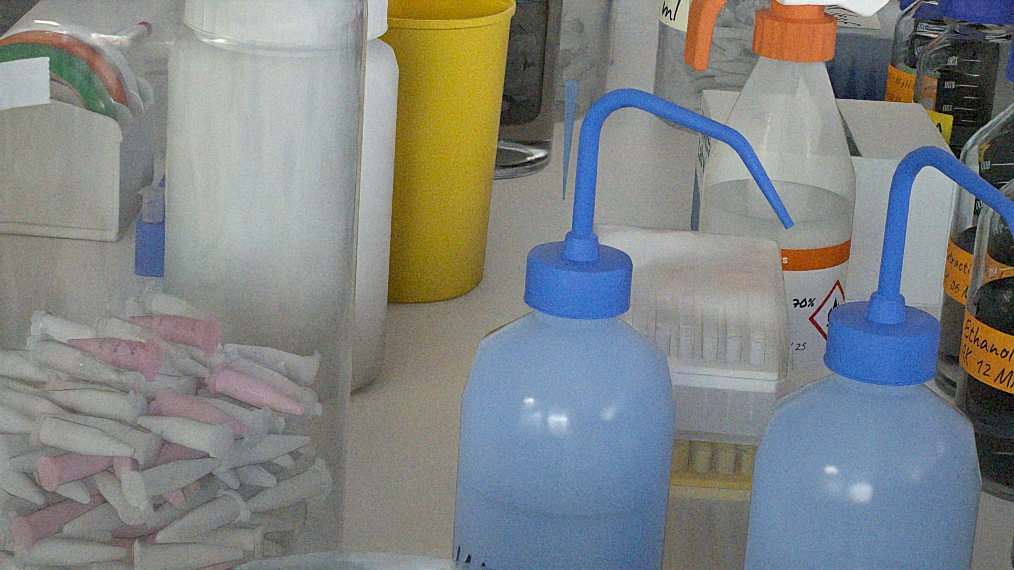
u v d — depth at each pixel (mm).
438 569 980
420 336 1235
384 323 1167
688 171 1553
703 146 1395
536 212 1449
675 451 963
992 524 1057
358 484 1055
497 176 1516
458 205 1271
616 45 1874
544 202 1469
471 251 1290
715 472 965
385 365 1193
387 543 1000
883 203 1309
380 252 1143
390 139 1132
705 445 966
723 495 958
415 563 984
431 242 1270
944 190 1307
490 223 1423
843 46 1742
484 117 1266
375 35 1111
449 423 1127
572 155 1572
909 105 1416
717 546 986
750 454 982
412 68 1234
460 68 1242
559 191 1493
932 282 1323
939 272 1321
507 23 1266
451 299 1292
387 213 1144
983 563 1018
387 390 1162
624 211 1462
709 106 1384
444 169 1258
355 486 1053
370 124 1111
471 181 1272
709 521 1022
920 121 1382
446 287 1284
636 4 2020
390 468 1073
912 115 1394
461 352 1217
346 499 1039
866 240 1316
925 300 1326
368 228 1128
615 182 1519
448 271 1281
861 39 1768
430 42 1230
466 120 1256
